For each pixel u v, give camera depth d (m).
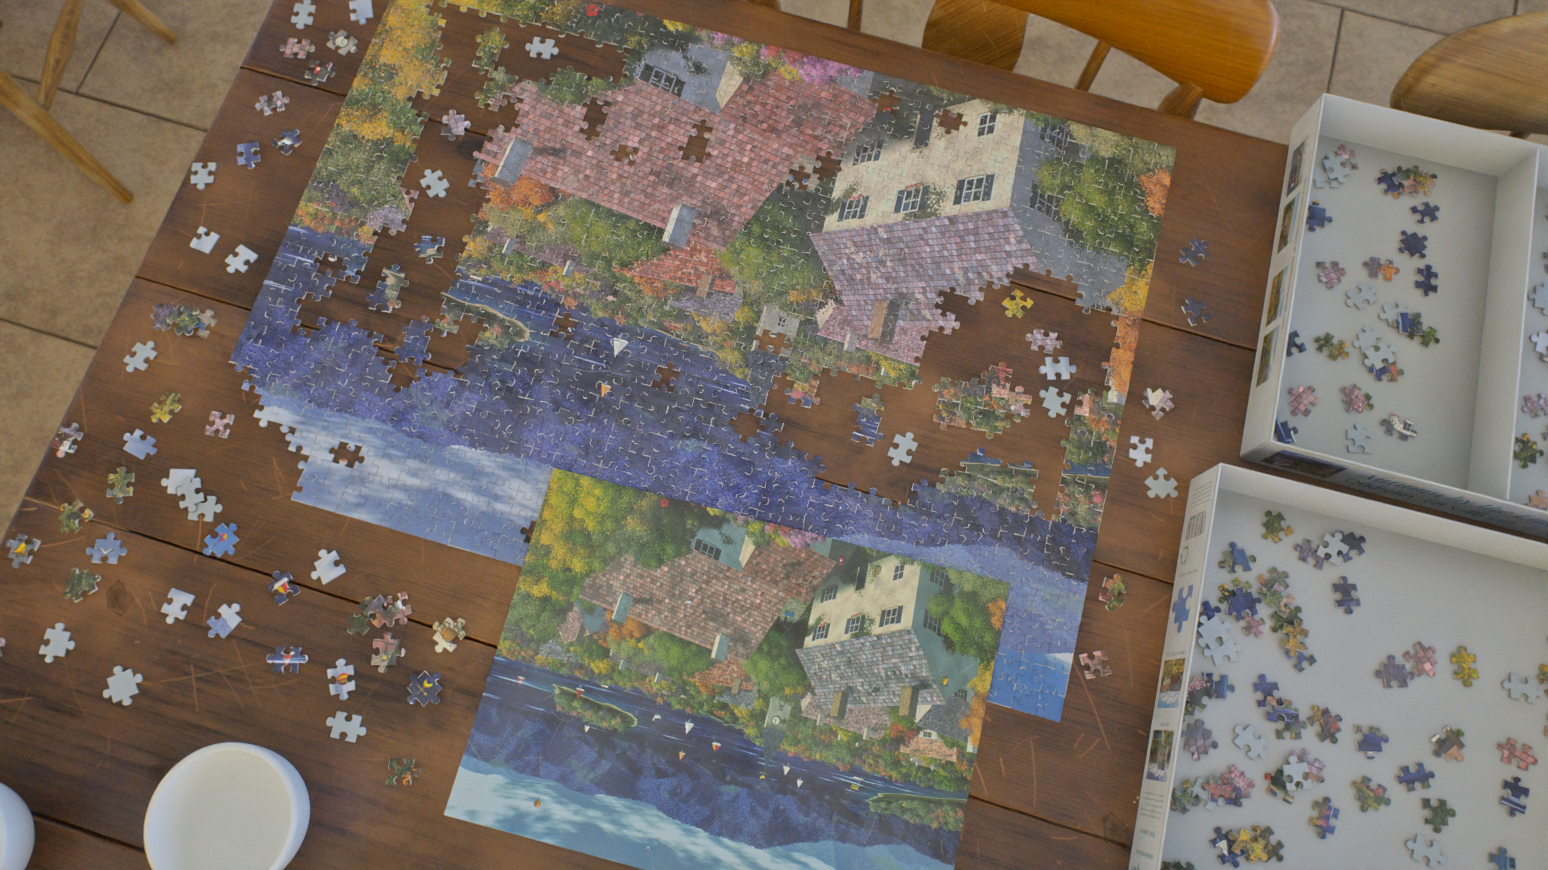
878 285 0.825
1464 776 0.730
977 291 0.824
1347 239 0.838
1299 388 0.802
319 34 0.883
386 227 0.837
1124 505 0.782
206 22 1.764
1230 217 0.845
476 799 0.722
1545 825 0.722
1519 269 0.792
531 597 0.757
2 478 1.555
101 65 1.740
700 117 0.863
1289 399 0.802
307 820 0.688
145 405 0.796
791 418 0.798
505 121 0.863
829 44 0.884
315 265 0.825
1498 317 0.802
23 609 0.755
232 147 0.854
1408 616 0.759
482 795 0.723
